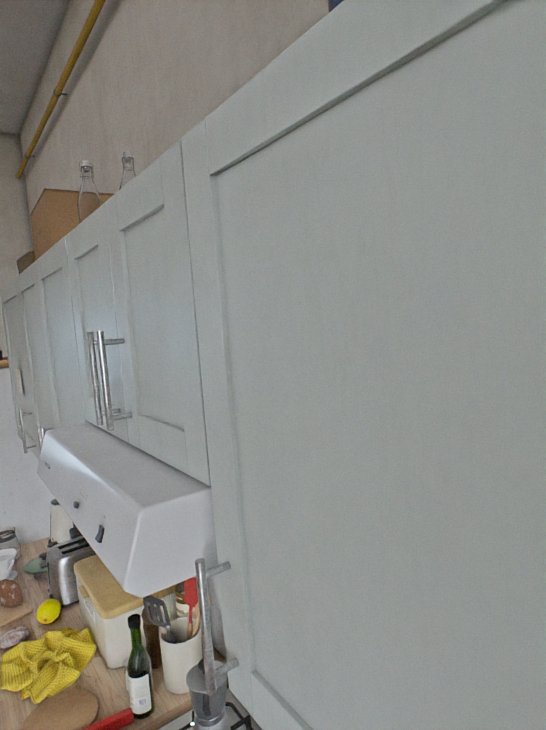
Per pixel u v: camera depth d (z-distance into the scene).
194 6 1.153
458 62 0.272
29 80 2.529
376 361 0.351
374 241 0.339
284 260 0.428
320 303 0.395
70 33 1.997
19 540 2.316
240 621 0.565
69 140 2.204
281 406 0.458
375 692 0.394
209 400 0.564
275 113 0.401
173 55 1.270
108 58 1.669
